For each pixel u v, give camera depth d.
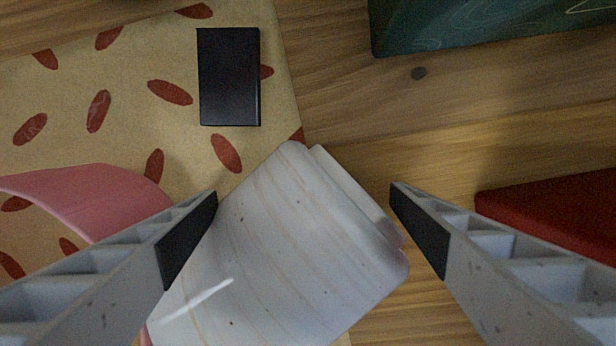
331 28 0.148
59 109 0.166
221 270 0.090
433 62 0.146
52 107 0.166
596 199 0.110
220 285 0.089
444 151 0.153
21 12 0.160
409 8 0.091
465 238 0.061
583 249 0.089
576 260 0.051
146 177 0.168
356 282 0.086
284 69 0.153
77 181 0.133
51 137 0.169
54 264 0.057
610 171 0.139
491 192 0.146
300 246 0.084
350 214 0.083
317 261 0.084
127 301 0.056
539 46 0.141
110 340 0.051
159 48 0.156
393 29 0.109
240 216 0.095
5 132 0.171
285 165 0.095
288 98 0.155
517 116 0.147
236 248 0.090
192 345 0.088
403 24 0.103
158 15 0.154
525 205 0.119
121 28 0.156
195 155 0.163
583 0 0.100
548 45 0.141
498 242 0.063
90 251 0.063
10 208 0.178
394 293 0.167
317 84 0.153
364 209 0.092
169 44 0.155
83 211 0.119
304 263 0.084
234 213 0.098
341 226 0.082
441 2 0.089
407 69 0.148
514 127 0.148
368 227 0.084
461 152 0.152
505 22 0.114
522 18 0.111
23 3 0.159
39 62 0.163
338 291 0.086
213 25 0.152
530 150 0.149
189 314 0.090
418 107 0.150
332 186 0.087
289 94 0.154
